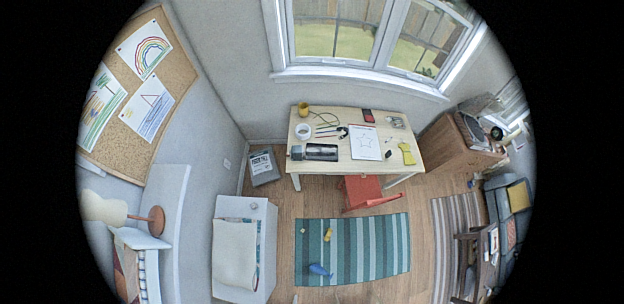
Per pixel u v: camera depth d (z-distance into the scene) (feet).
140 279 0.481
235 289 2.109
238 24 1.513
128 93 0.769
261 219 2.731
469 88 1.955
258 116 3.871
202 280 2.028
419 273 3.196
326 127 3.093
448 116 2.756
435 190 4.350
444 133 2.986
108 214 0.424
